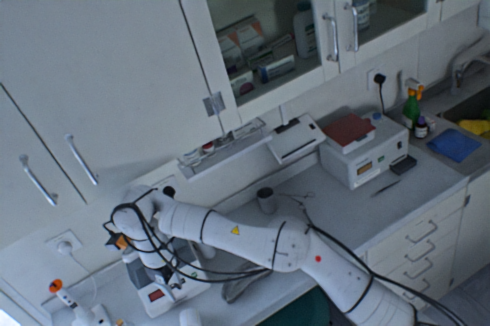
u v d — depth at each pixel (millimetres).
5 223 852
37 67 729
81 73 771
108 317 1320
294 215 1493
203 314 1279
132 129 881
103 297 1415
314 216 1468
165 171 1358
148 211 820
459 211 1541
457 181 1423
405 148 1524
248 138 1380
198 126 959
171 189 1363
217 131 993
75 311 1266
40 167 826
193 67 875
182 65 861
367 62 1548
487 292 2012
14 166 800
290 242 726
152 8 772
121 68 802
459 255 1771
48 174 842
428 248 1579
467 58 1833
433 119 1707
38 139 796
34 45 709
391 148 1481
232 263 1398
